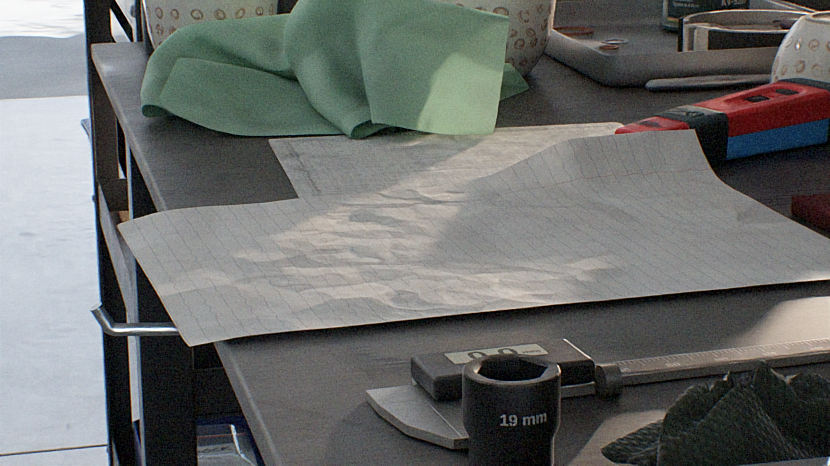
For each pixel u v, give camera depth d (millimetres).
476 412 546
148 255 828
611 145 941
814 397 573
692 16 1300
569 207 889
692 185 928
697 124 965
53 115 5525
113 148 2239
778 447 561
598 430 609
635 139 946
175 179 963
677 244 827
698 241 832
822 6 1900
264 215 885
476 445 552
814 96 1012
